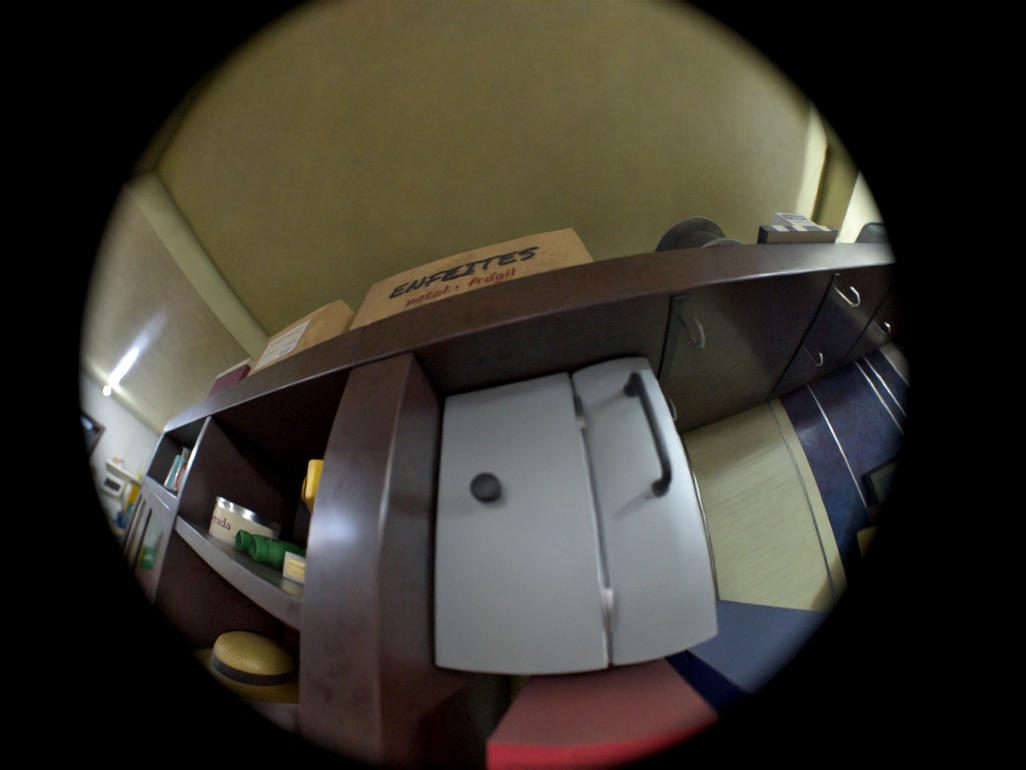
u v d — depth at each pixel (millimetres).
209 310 662
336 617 129
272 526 394
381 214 670
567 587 179
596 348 302
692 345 298
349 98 390
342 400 283
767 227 235
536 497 242
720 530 333
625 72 347
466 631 169
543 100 443
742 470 379
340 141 480
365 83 367
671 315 260
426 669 139
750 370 341
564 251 398
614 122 468
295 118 387
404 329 323
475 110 467
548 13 245
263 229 620
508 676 271
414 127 490
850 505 186
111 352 693
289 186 540
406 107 443
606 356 312
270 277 762
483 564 212
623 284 263
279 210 588
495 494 230
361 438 240
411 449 253
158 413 1392
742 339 287
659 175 563
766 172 438
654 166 545
